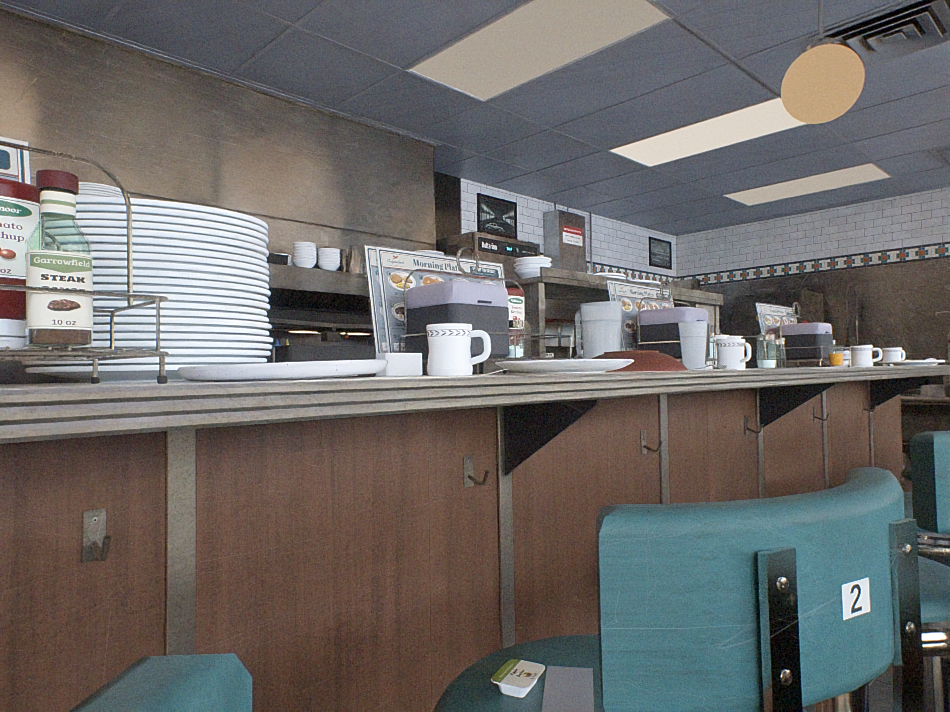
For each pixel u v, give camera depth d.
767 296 6.465
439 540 1.162
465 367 1.135
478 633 1.224
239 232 1.008
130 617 0.807
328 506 1.005
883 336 6.379
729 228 7.468
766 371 1.549
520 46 3.255
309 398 0.690
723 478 1.962
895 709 0.462
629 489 1.601
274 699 0.936
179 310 0.937
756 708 0.398
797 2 2.932
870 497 0.453
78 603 0.769
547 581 1.370
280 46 3.221
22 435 0.515
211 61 3.369
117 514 0.800
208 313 0.960
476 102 3.911
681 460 1.787
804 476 2.428
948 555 1.318
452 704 0.625
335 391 0.714
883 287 6.382
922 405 4.504
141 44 3.211
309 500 0.982
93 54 3.122
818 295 6.576
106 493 0.792
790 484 2.331
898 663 0.459
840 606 0.422
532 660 0.710
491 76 3.575
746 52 3.373
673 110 4.094
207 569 0.874
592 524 1.488
